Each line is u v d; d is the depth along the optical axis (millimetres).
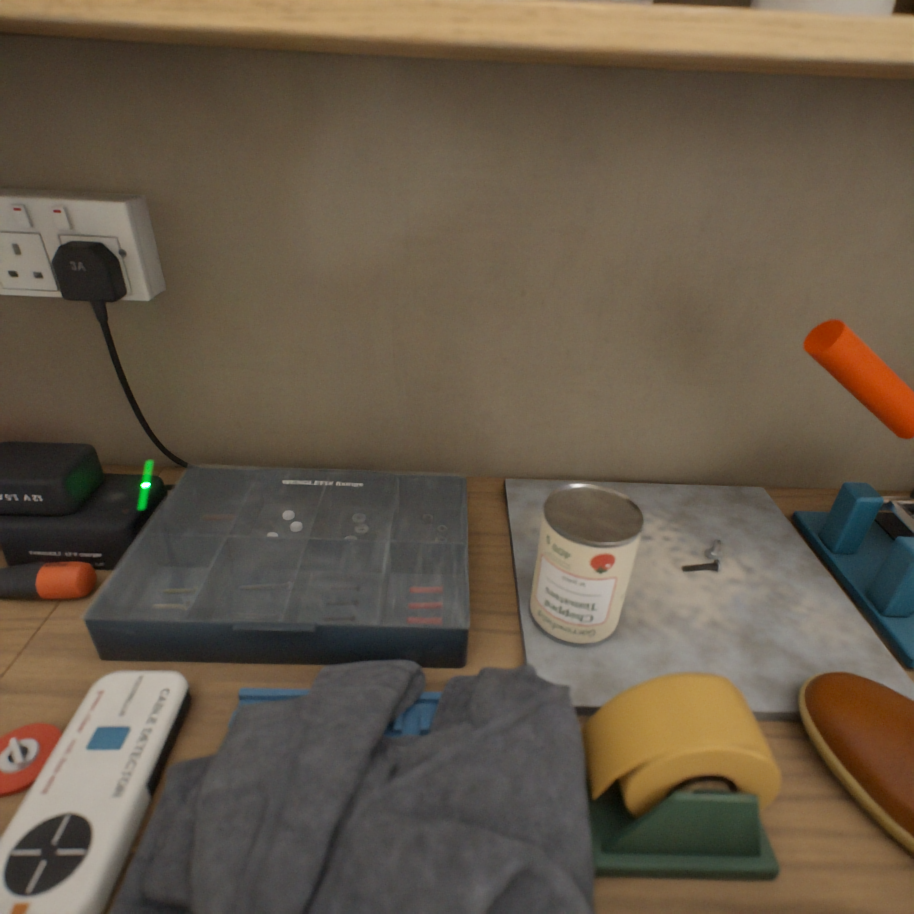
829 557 588
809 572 570
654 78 496
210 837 302
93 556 539
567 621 469
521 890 289
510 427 674
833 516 587
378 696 392
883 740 384
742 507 656
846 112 510
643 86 499
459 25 299
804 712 421
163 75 494
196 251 569
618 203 547
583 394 652
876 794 376
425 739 364
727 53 306
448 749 344
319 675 423
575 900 286
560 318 605
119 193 542
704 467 703
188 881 302
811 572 571
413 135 517
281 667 468
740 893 349
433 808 330
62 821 342
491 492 681
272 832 306
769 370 637
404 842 295
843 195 545
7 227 522
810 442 685
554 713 350
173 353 625
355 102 504
